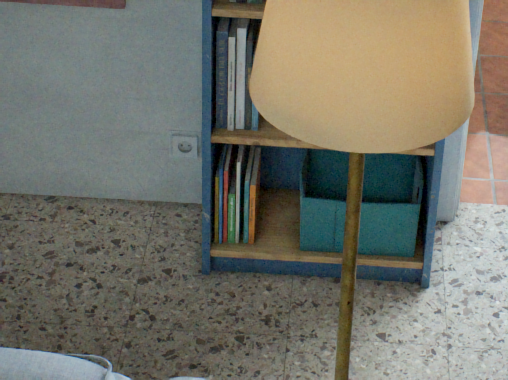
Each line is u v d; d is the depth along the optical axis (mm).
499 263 3758
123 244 3747
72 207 3874
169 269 3668
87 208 3873
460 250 3796
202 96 3363
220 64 3359
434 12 1726
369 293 3625
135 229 3804
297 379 3348
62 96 3741
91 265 3668
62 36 3643
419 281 3669
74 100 3747
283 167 3824
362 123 1754
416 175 3738
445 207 3877
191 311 3533
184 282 3626
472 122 4341
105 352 3396
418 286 3659
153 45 3648
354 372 3377
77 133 3803
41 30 3635
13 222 3806
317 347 3444
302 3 1728
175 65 3678
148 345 3422
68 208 3869
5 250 3705
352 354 3430
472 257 3774
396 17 1703
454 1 1752
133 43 3647
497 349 3473
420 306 3593
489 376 3391
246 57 3347
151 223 3829
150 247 3741
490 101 4451
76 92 3733
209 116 3392
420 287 3656
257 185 3637
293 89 1773
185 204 3909
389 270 3653
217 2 3266
